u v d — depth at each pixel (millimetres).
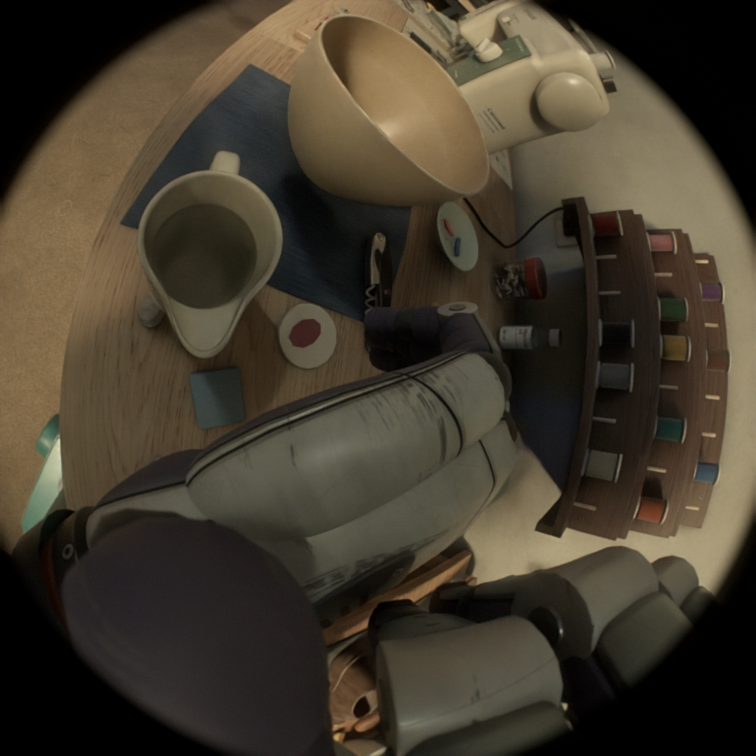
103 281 120
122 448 137
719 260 187
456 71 211
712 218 180
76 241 459
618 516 216
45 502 315
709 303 208
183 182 81
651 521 194
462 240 357
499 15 158
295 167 199
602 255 270
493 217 442
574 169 404
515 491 457
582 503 256
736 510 129
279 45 150
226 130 152
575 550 338
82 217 452
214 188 98
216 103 137
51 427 400
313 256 222
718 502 163
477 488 53
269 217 112
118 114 402
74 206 421
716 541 142
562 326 436
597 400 268
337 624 259
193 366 170
